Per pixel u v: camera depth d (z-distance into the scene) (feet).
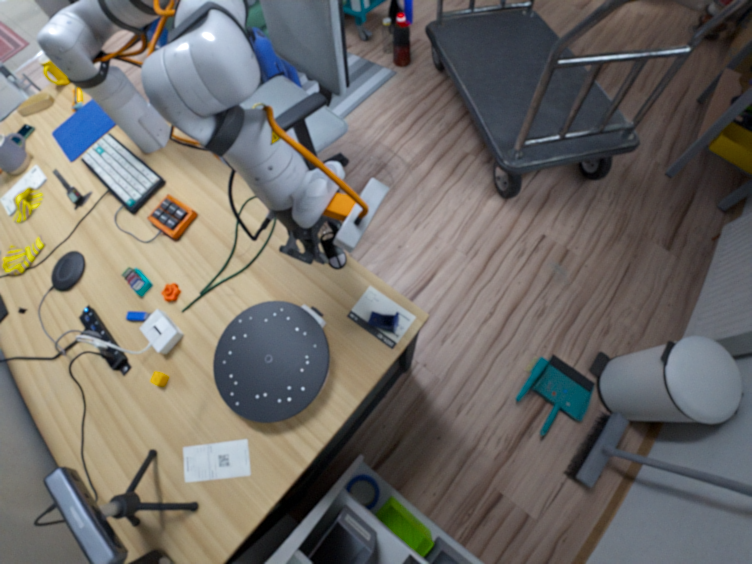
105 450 1.686
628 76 3.051
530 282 4.341
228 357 1.716
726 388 2.400
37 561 1.239
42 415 1.788
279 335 1.738
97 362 1.893
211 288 1.993
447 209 4.866
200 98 0.845
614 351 3.899
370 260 4.665
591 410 3.676
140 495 1.584
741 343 2.678
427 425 3.807
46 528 1.382
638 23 6.371
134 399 1.788
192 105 0.860
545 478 3.460
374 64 6.245
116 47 7.833
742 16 6.117
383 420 3.871
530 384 3.651
